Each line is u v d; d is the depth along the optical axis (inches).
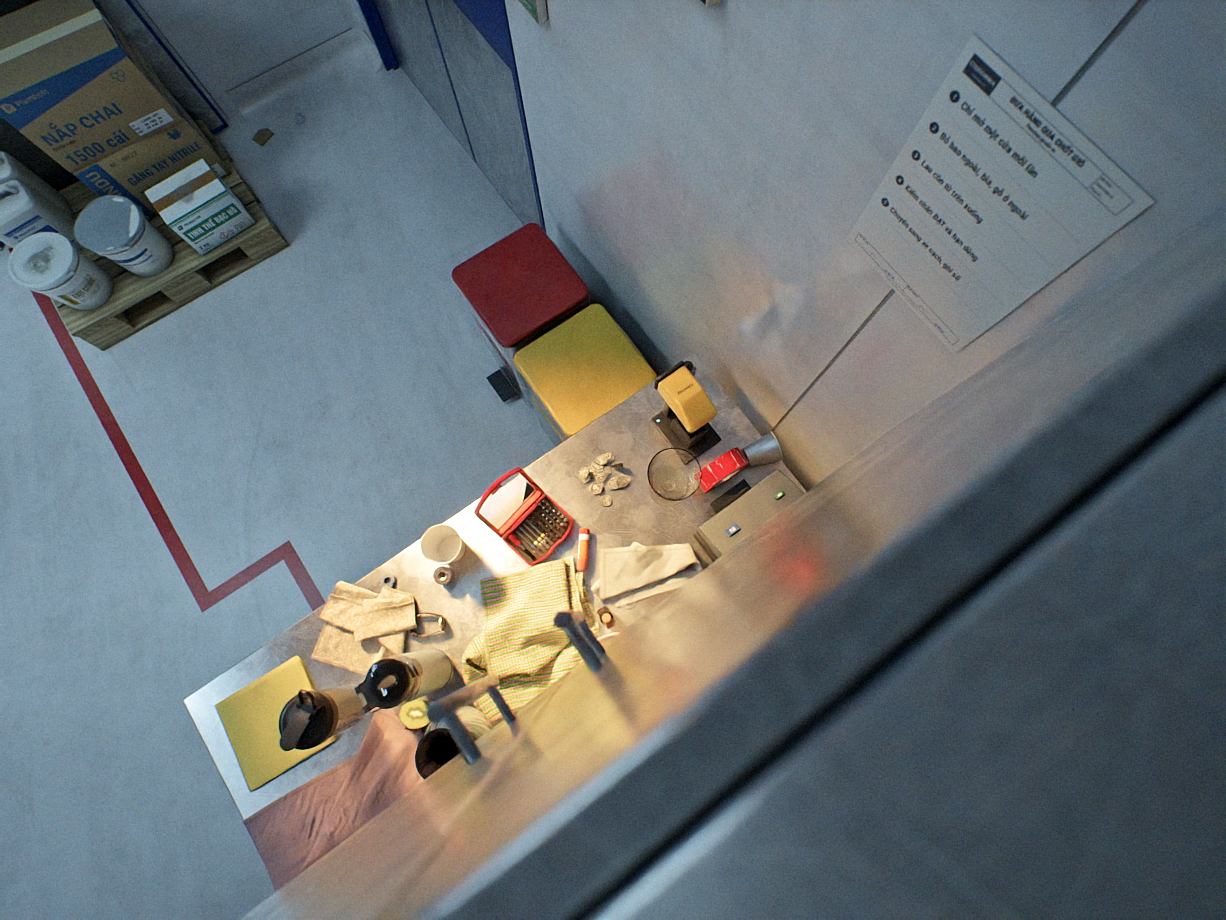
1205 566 4.42
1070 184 20.90
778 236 37.12
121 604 81.58
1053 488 4.89
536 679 46.27
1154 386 5.13
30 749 76.88
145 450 87.08
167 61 88.42
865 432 41.98
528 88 56.67
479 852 4.64
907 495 6.41
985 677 4.31
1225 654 4.13
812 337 40.57
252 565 83.12
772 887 3.93
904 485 7.30
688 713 4.43
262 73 99.43
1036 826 3.85
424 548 46.15
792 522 15.48
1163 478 4.78
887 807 4.04
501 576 48.42
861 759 4.20
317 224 97.00
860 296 33.92
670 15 33.53
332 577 82.88
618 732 5.27
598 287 75.05
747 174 36.09
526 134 64.17
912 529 4.83
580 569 48.32
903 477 8.10
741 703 4.44
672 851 4.21
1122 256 20.92
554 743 7.54
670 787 4.29
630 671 9.20
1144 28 16.89
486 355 91.61
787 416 51.03
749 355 50.31
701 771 4.32
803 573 6.37
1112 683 4.16
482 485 86.47
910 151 25.54
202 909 72.69
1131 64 17.60
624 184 51.30
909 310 31.28
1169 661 4.17
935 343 31.10
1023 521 4.82
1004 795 3.96
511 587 48.21
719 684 4.50
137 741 77.30
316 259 95.38
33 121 72.40
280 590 82.34
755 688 4.47
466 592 48.17
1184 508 4.64
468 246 96.37
